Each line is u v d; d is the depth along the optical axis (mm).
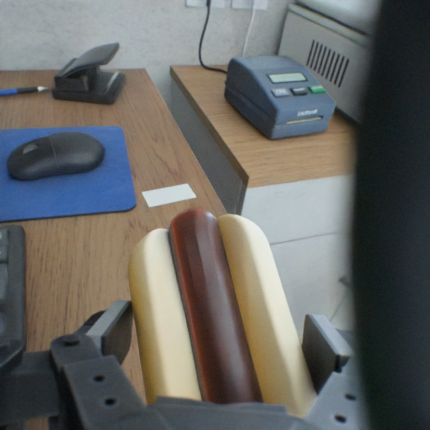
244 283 136
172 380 120
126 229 368
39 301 293
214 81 722
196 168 471
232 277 141
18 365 95
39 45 663
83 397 70
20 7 617
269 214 558
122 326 130
